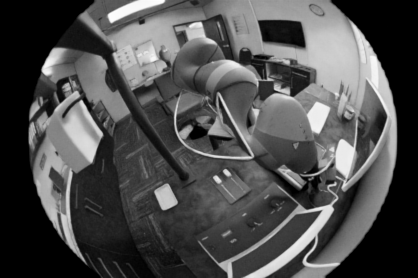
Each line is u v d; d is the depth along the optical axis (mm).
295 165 244
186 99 1629
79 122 159
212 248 241
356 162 181
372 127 107
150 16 1704
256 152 244
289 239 148
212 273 197
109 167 1368
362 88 489
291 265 137
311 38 1019
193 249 287
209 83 305
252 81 285
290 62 1588
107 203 853
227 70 276
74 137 135
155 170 1535
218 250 237
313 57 1290
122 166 1720
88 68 1575
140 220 1021
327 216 119
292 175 380
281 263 88
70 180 448
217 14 2120
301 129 200
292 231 172
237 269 135
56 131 88
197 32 7070
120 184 1450
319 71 1372
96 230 399
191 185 490
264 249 177
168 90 1691
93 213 531
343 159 340
